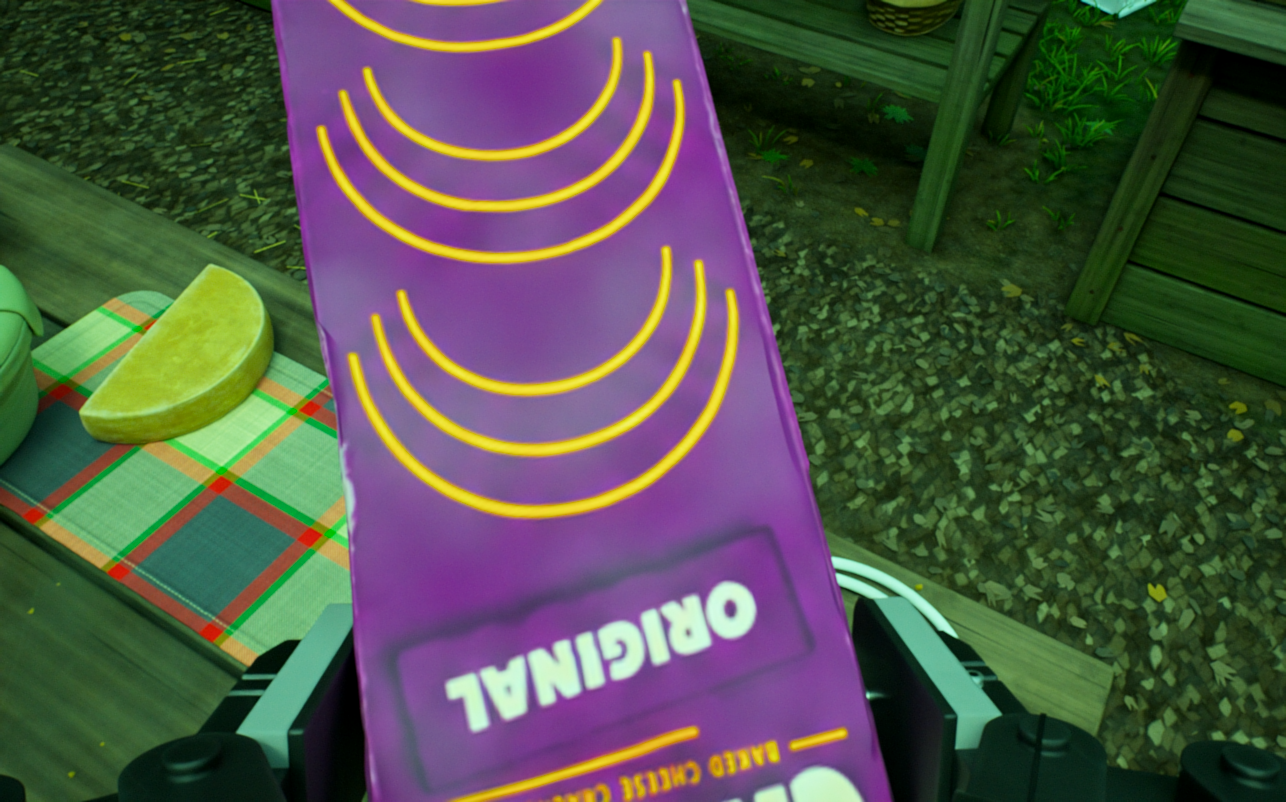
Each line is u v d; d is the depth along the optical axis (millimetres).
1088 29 2636
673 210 135
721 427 126
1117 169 2164
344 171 131
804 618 120
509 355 125
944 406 1638
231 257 697
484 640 115
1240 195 1531
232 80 2263
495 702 113
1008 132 2239
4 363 518
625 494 122
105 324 638
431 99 136
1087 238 1982
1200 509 1510
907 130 2242
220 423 584
